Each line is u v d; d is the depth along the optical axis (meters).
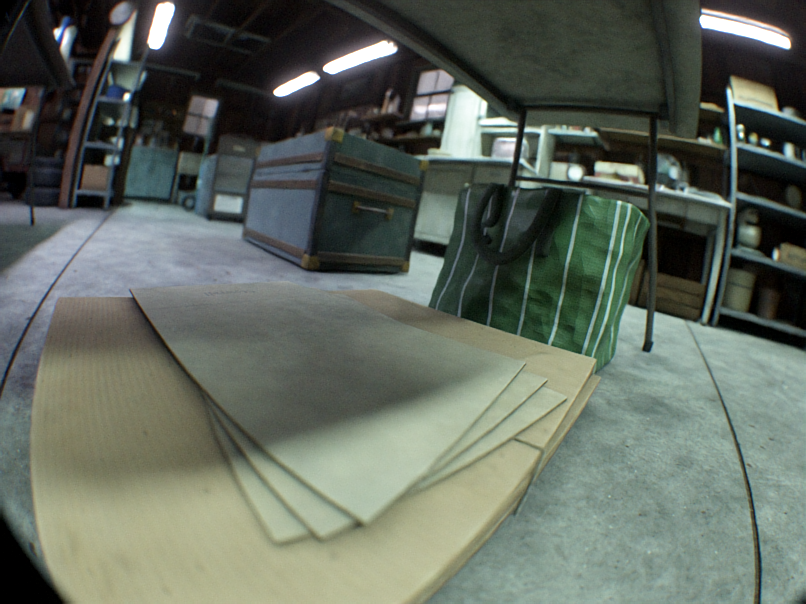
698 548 0.142
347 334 0.374
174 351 0.217
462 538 0.130
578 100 0.932
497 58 0.802
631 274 0.679
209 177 2.811
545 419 0.273
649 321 0.837
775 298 1.365
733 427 0.365
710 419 0.406
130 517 0.068
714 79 1.863
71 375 0.127
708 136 2.000
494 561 0.174
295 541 0.106
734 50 1.630
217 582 0.064
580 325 0.559
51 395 0.094
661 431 0.381
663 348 0.908
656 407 0.467
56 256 0.490
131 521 0.066
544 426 0.260
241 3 3.389
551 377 0.379
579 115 1.048
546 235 0.594
